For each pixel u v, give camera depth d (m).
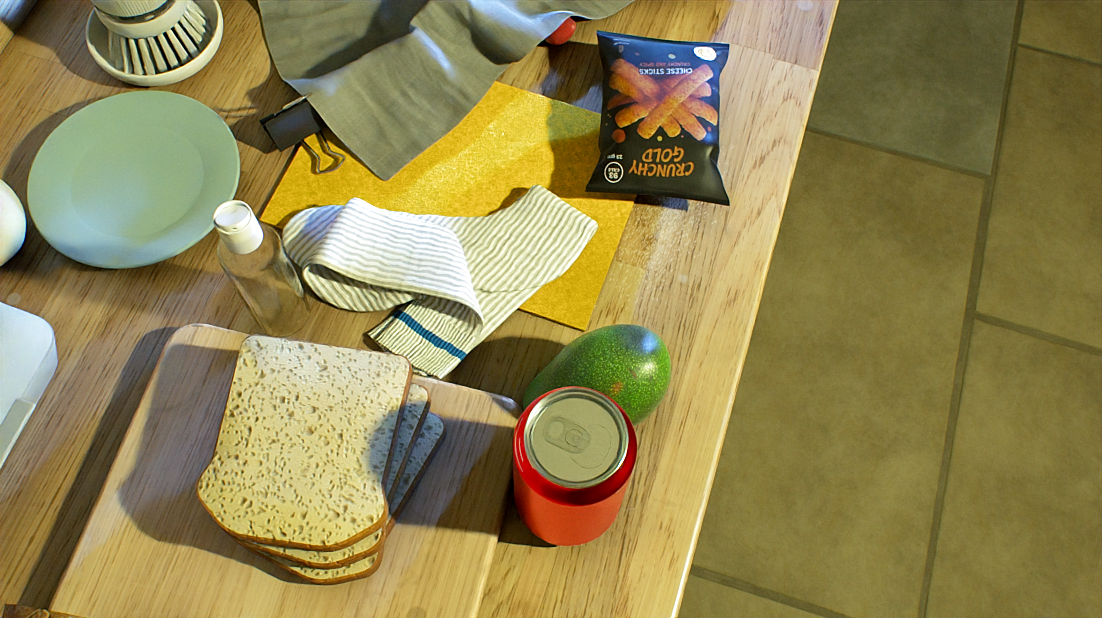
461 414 0.633
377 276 0.669
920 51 1.933
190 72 0.745
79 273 0.689
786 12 0.797
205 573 0.589
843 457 1.593
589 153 0.734
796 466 1.585
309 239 0.692
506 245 0.692
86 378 0.658
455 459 0.621
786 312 1.696
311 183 0.719
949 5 1.982
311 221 0.696
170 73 0.734
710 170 0.699
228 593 0.585
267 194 0.718
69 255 0.676
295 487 0.571
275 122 0.711
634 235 0.711
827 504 1.561
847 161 1.825
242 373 0.598
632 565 0.615
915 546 1.537
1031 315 1.704
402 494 0.598
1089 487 1.581
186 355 0.646
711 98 0.714
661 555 0.618
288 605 0.582
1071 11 1.982
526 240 0.693
